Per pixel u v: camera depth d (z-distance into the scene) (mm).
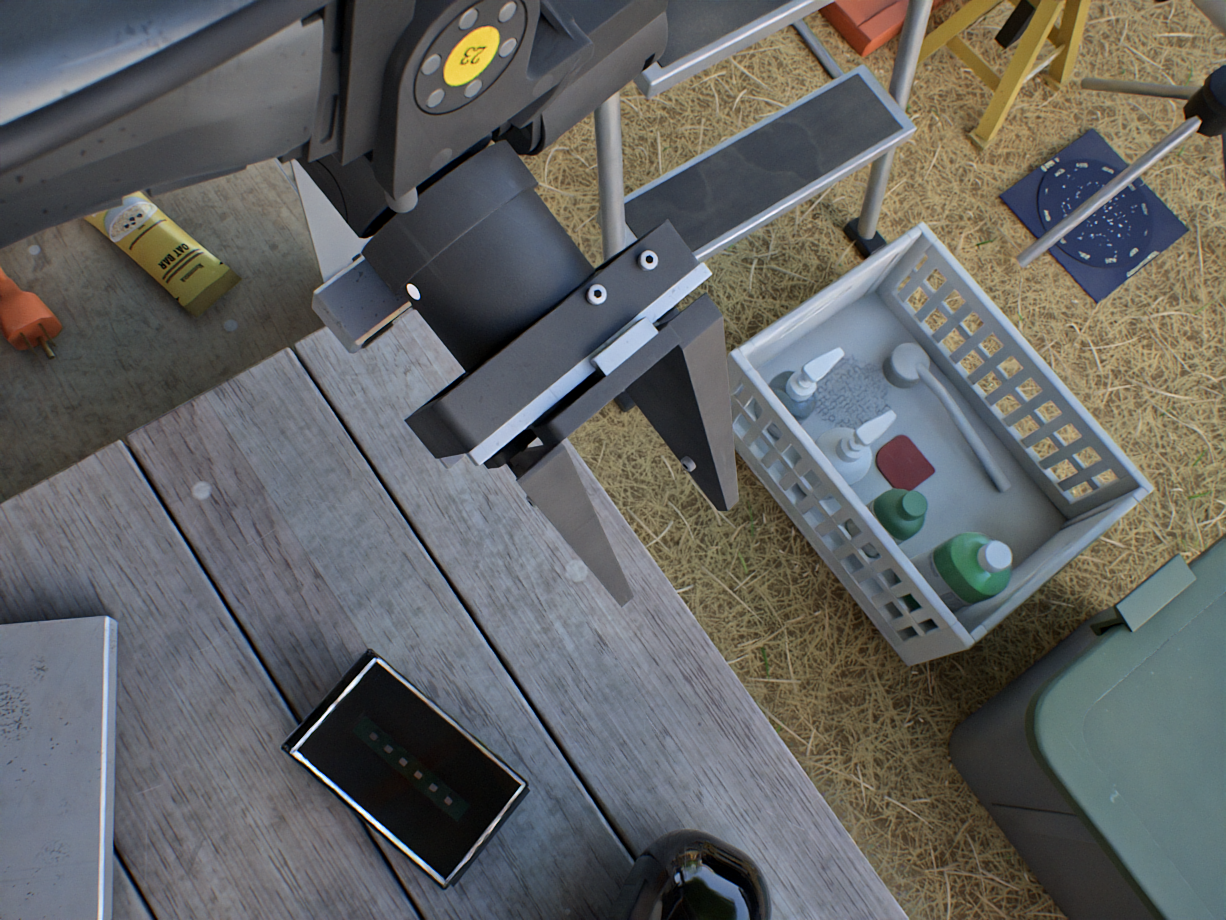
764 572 1269
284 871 554
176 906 542
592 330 336
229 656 582
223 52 196
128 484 602
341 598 599
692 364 353
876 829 1197
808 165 1156
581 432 1291
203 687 575
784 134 1164
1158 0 1218
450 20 250
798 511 1250
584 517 358
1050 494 1323
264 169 781
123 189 234
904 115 1196
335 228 626
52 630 557
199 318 740
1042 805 1059
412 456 629
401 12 242
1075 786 934
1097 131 1538
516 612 611
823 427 1316
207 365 731
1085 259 1458
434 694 591
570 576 621
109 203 244
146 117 220
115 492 599
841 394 1333
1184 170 1537
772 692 1228
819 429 1315
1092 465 1234
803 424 1314
